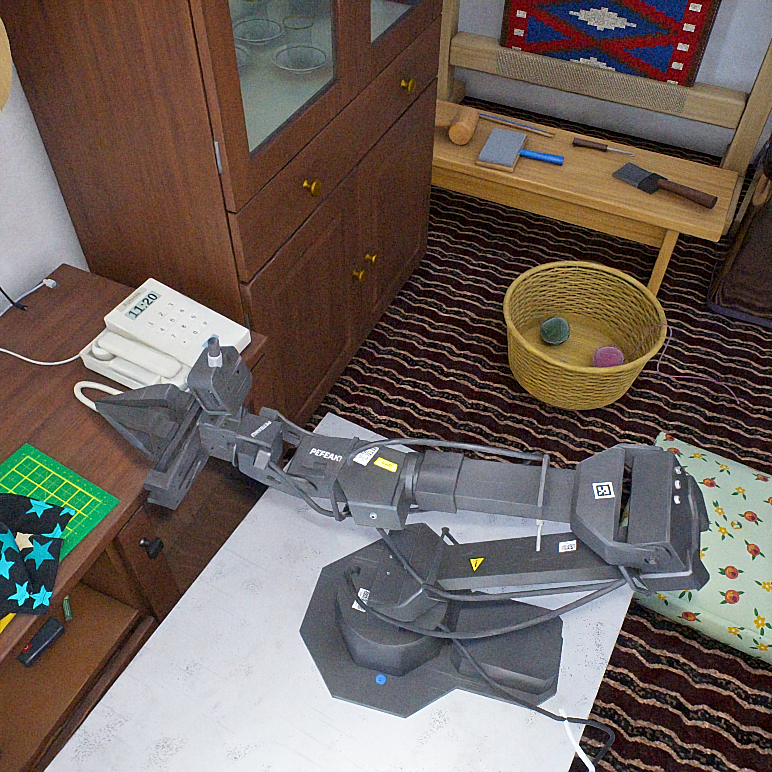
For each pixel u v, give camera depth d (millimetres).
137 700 838
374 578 788
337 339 1682
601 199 1852
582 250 2198
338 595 836
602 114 2612
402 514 646
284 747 808
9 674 1098
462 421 1771
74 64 1058
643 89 2292
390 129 1563
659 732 1318
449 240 2220
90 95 1087
